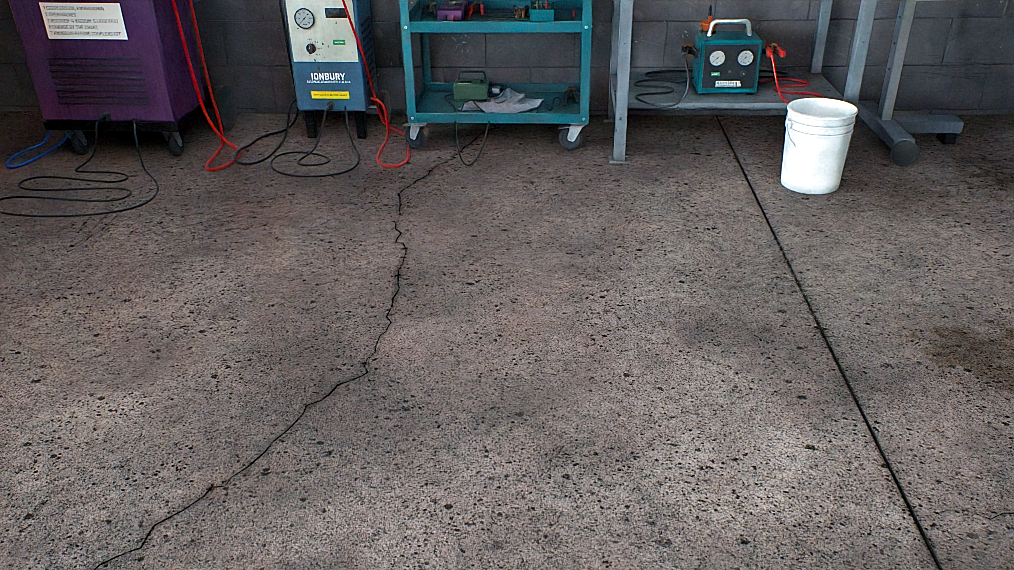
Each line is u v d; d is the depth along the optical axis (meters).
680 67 3.918
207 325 2.423
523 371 2.200
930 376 2.159
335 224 3.008
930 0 3.727
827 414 2.029
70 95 3.434
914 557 1.644
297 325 2.416
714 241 2.848
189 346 2.328
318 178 3.392
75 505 1.800
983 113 3.944
